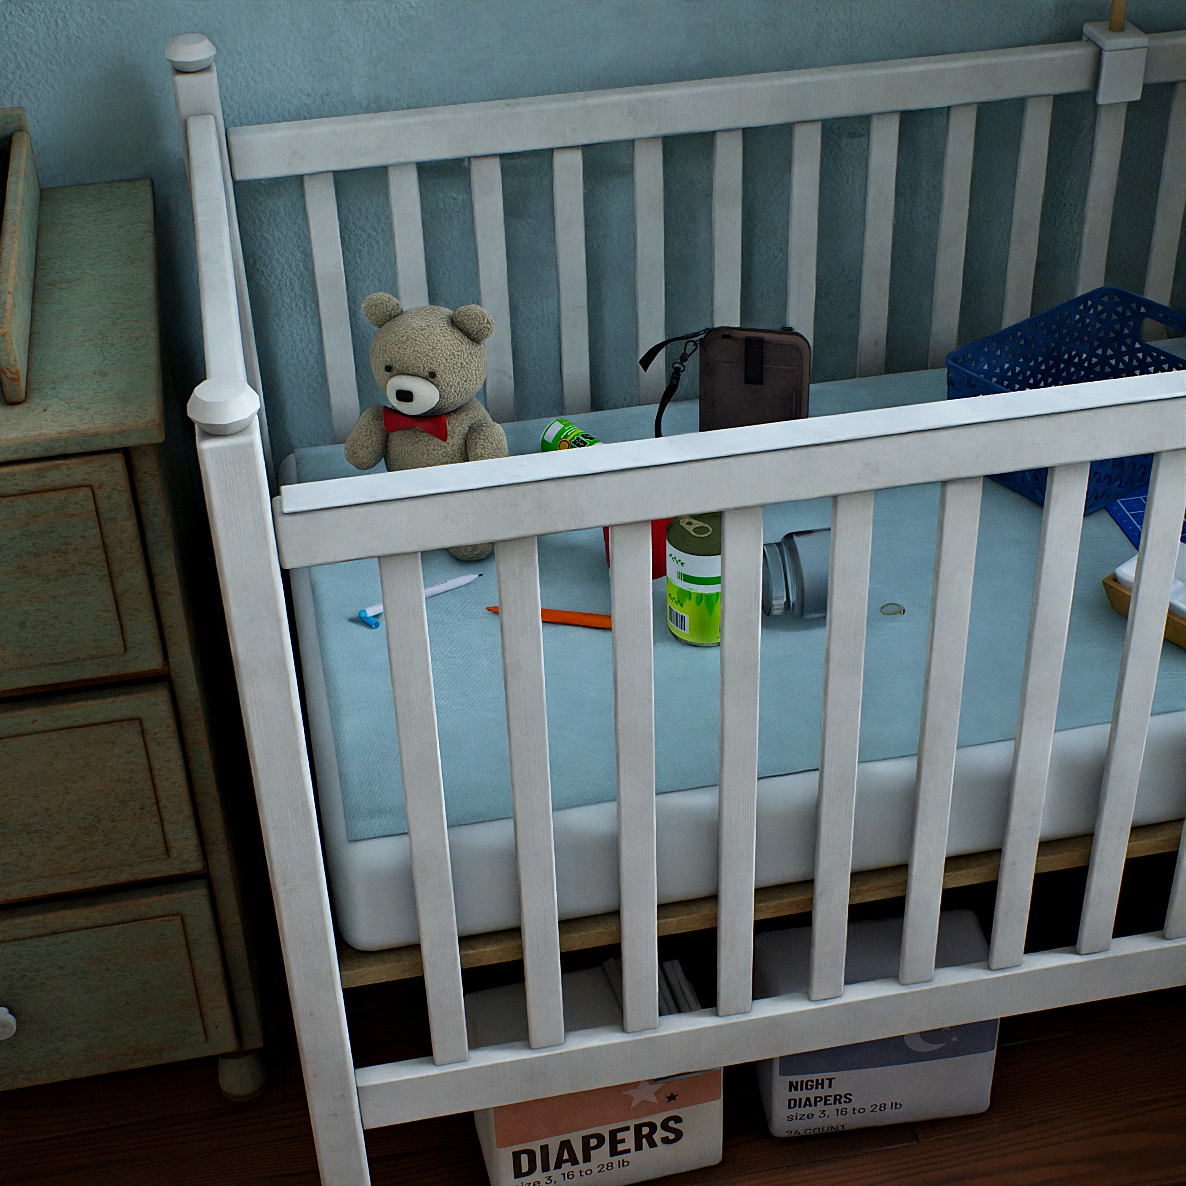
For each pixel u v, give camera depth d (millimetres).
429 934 1675
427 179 2131
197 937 1939
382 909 1675
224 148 1980
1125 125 2261
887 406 2214
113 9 1964
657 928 1750
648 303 2192
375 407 2001
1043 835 1785
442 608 1920
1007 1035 2173
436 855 1626
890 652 1841
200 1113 2117
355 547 1429
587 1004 1961
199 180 1818
